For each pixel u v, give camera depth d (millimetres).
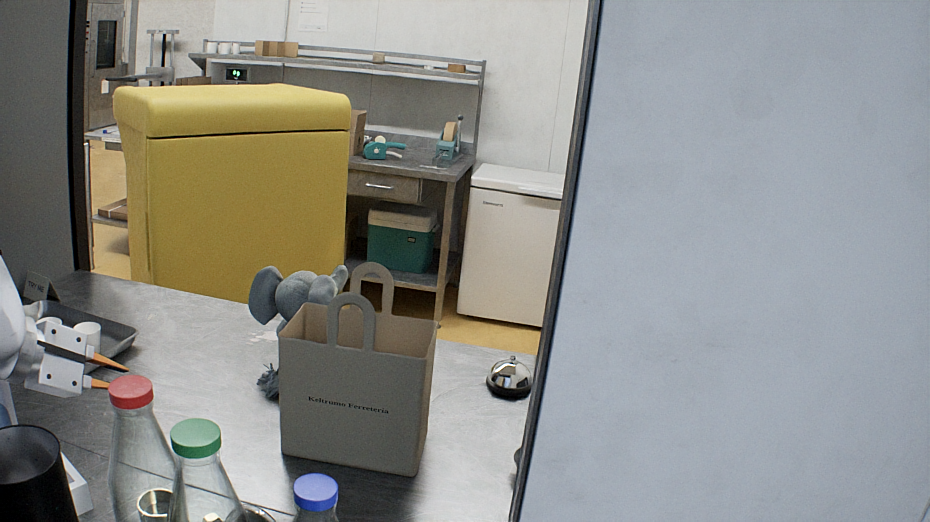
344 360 849
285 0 4006
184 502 769
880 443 534
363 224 4393
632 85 478
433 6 3894
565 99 3953
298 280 1057
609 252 520
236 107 2191
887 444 533
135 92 2182
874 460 540
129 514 722
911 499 547
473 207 3608
